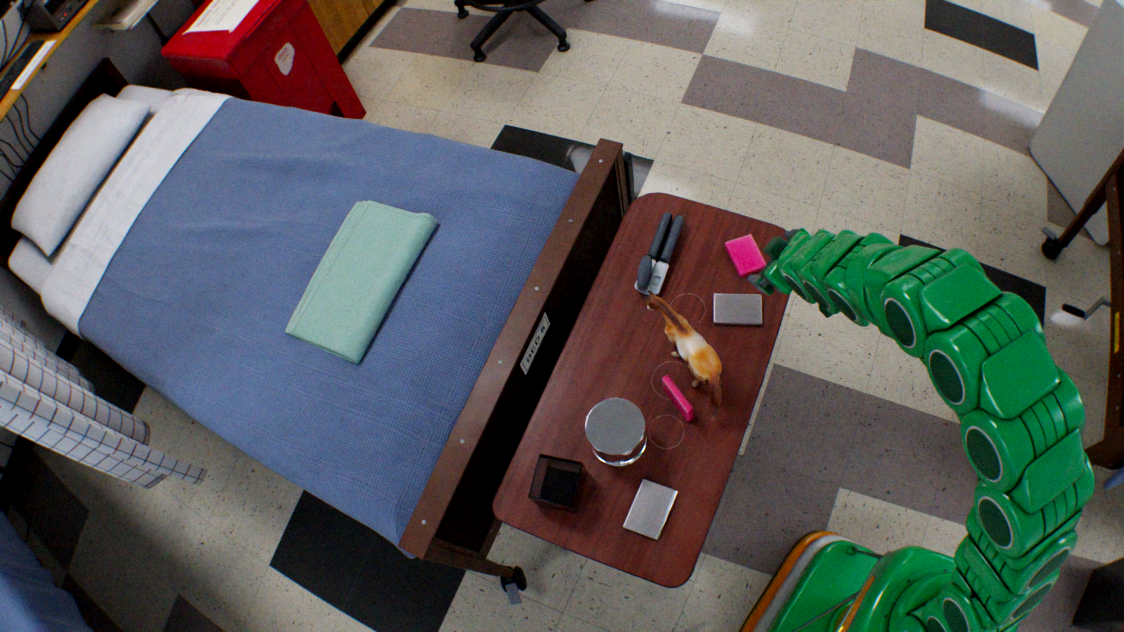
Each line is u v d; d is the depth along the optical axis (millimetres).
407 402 1316
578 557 1778
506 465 1355
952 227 2086
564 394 1240
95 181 1764
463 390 1314
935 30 2535
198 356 1431
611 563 1090
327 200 1584
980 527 570
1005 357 493
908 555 932
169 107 1904
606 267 1350
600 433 1102
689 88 2493
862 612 916
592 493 1150
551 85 2586
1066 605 1460
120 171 1808
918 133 2282
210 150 1760
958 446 1757
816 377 1923
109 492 2018
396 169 1599
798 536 1722
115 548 1912
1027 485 469
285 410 1342
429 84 2688
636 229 1381
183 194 1695
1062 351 1823
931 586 835
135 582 1848
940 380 549
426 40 2833
